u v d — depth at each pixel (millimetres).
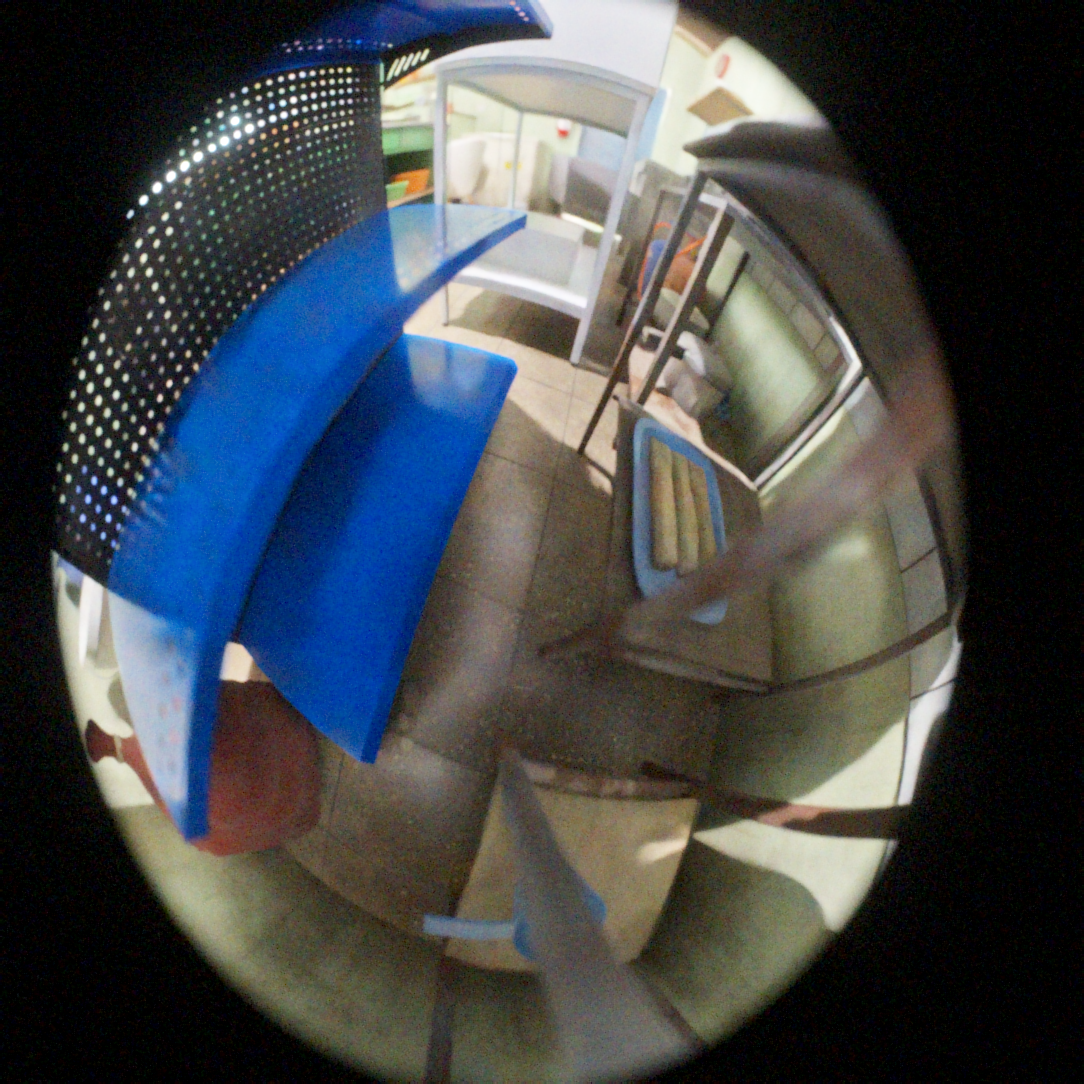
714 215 327
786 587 427
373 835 378
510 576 637
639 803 314
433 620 581
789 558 80
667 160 1174
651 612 197
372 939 203
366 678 395
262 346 166
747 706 450
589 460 787
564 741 516
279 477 132
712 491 482
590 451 801
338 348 161
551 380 900
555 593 635
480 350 712
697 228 867
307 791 314
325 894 249
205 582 87
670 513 421
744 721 440
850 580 217
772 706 366
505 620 600
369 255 244
